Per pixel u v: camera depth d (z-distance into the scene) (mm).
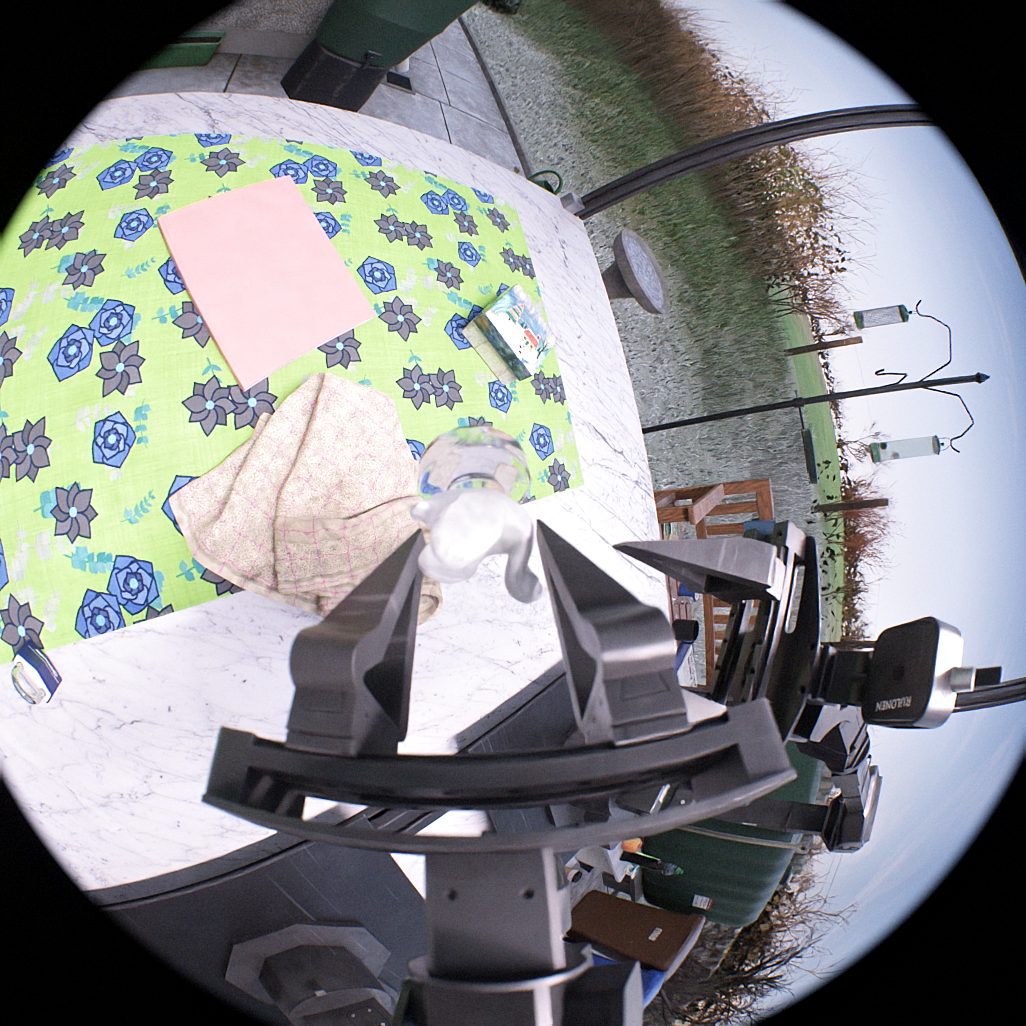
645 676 88
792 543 175
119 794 147
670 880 1469
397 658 126
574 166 2411
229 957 109
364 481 330
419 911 288
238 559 269
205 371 265
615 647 88
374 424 332
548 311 631
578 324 696
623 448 763
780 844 953
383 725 100
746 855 1116
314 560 306
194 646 244
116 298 188
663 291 1428
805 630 156
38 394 139
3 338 94
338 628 100
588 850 1319
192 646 243
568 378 650
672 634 89
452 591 446
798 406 1145
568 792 87
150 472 229
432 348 451
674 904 1475
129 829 138
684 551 157
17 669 88
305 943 176
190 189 219
